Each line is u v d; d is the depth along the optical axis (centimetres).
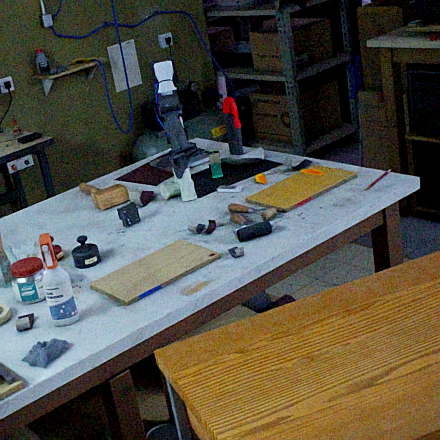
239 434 132.2
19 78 475.5
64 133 500.4
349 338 151.9
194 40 544.1
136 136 532.2
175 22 532.2
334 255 401.5
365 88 453.7
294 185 266.7
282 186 268.2
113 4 488.6
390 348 146.1
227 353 155.7
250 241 236.3
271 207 248.9
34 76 479.6
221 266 224.7
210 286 214.8
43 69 474.8
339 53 540.1
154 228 260.7
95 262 242.4
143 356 212.1
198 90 554.6
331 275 382.7
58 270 206.2
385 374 139.2
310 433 128.8
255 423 134.0
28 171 491.1
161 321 205.3
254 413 136.5
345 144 553.8
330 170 272.9
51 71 469.3
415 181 254.9
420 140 441.0
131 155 533.0
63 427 278.1
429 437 123.6
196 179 296.5
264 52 531.3
